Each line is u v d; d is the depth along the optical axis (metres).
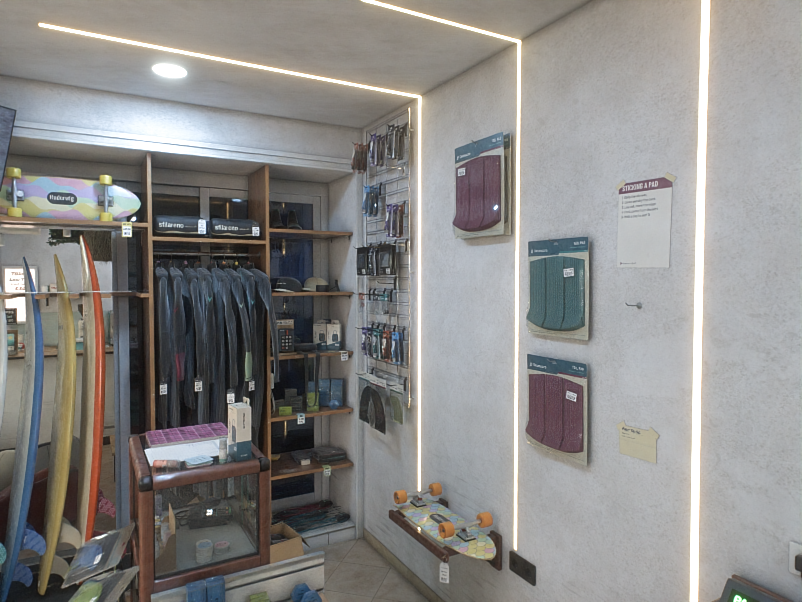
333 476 4.300
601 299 2.078
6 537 3.086
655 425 1.889
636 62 1.931
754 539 1.616
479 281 2.729
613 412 2.040
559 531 2.289
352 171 3.828
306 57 2.626
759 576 1.607
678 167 1.800
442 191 3.001
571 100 2.191
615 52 2.006
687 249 1.777
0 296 2.935
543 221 2.336
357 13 2.192
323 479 4.352
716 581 1.717
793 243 1.512
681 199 1.792
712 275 1.708
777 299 1.549
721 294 1.684
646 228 1.904
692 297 1.765
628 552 1.996
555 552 2.311
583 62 2.136
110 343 7.691
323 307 4.306
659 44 1.853
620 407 2.012
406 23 2.276
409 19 2.242
